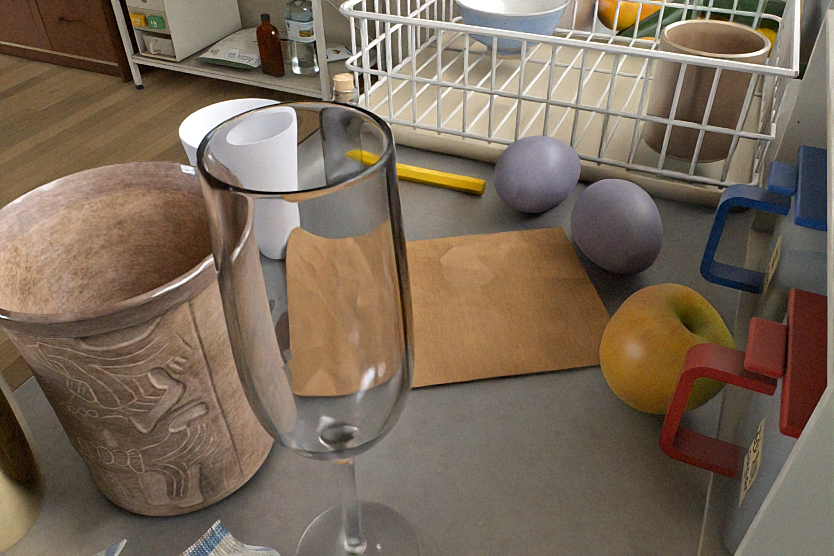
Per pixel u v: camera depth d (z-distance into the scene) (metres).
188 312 0.265
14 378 1.490
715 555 0.306
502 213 0.536
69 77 2.820
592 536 0.321
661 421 0.373
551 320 0.436
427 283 0.468
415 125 0.607
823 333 0.282
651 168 0.539
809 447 0.186
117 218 0.330
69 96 2.669
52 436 0.372
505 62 0.769
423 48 0.756
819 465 0.188
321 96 2.334
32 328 0.242
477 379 0.400
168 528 0.327
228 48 2.494
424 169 0.570
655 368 0.333
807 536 0.206
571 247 0.497
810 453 0.187
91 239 0.327
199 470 0.315
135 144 2.341
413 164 0.599
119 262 0.340
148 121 2.479
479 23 0.679
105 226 0.329
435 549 0.317
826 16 0.397
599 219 0.445
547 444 0.363
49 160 2.263
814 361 0.270
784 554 0.216
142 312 0.247
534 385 0.395
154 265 0.348
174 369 0.276
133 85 2.740
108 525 0.329
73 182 0.315
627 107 0.673
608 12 1.250
